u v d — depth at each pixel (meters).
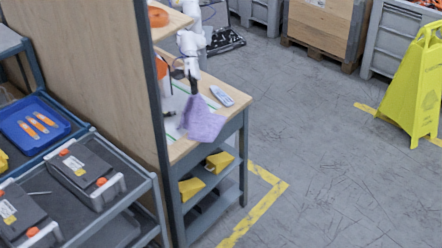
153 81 1.669
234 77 3.981
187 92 2.384
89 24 1.805
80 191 1.809
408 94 3.172
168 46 4.394
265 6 4.423
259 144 3.301
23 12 2.229
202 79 2.482
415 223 2.754
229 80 3.944
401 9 3.419
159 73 2.022
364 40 3.963
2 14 2.449
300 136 3.373
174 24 1.725
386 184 3.002
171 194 2.055
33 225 1.645
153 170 2.066
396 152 3.243
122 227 2.129
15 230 1.618
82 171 1.848
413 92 3.115
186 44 2.090
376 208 2.843
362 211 2.824
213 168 2.450
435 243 2.642
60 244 1.690
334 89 3.847
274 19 4.396
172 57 2.660
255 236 2.673
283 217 2.784
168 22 1.725
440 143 3.320
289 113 3.587
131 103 1.888
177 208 2.192
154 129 1.854
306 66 4.127
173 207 2.112
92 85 2.078
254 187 2.974
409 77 3.119
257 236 2.673
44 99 2.396
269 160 3.172
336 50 3.990
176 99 2.336
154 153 1.970
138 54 1.652
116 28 1.671
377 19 3.588
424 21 3.334
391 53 3.673
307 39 4.162
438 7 3.395
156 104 1.738
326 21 3.915
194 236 2.494
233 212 2.812
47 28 2.119
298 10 4.073
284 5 4.195
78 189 1.811
